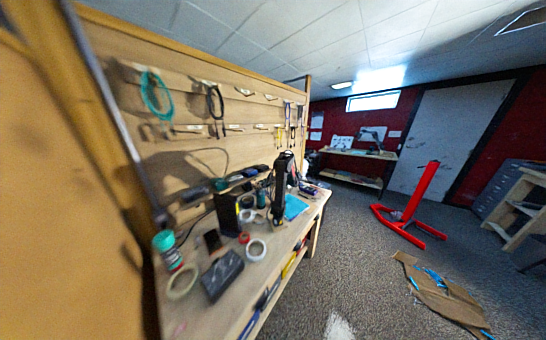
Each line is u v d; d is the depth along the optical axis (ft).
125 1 1.832
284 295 3.382
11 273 0.484
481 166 5.794
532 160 4.899
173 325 1.188
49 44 1.146
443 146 6.377
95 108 1.405
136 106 1.647
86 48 1.255
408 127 6.990
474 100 5.473
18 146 0.704
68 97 1.271
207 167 2.569
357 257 4.283
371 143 8.359
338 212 6.476
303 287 3.536
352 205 6.993
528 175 4.282
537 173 3.984
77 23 1.194
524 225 4.144
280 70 4.288
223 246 1.933
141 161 1.803
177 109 1.980
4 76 0.791
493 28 2.599
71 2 1.177
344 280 3.666
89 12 1.253
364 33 2.641
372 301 3.219
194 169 2.384
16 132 0.724
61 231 0.759
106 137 1.508
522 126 4.939
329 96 8.613
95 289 0.837
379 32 2.617
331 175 9.128
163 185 2.070
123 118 1.587
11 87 0.809
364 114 8.196
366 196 7.807
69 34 1.204
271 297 2.836
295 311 3.086
